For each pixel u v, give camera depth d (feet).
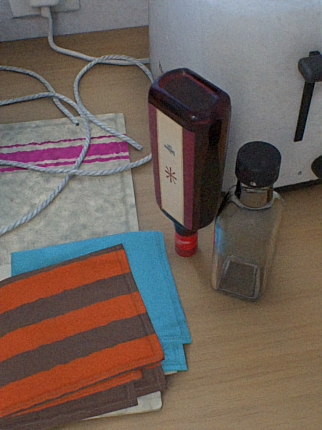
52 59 2.350
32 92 2.215
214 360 1.493
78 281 1.587
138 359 1.450
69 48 2.397
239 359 1.494
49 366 1.432
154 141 1.400
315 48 1.459
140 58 2.343
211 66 1.513
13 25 2.412
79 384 1.415
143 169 1.940
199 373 1.471
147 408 1.402
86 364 1.438
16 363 1.437
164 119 1.307
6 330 1.503
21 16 2.389
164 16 1.796
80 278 1.591
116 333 1.486
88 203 1.830
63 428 1.388
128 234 1.679
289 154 1.708
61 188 1.861
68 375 1.423
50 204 1.830
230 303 1.601
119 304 1.543
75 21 2.446
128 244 1.667
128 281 1.596
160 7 1.828
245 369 1.476
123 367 1.437
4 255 1.705
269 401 1.421
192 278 1.657
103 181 1.890
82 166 1.936
